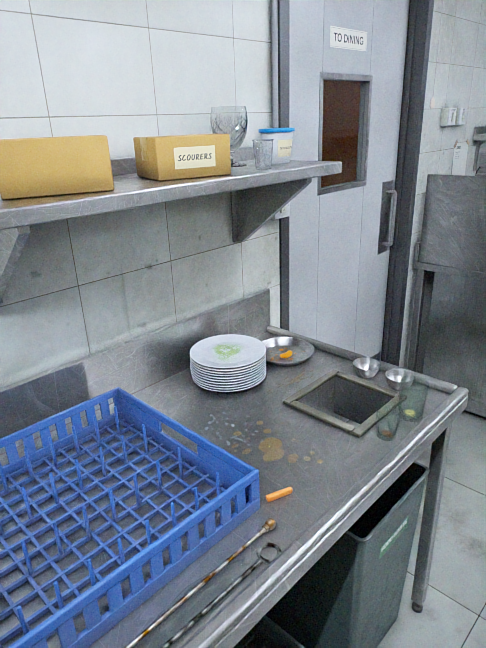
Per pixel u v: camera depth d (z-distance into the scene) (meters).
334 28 1.841
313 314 2.212
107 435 1.241
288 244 1.819
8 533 0.936
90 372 1.309
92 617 0.727
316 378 1.474
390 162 2.372
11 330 1.158
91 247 1.255
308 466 1.101
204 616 0.775
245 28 1.439
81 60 1.123
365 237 2.374
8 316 1.145
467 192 2.332
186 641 0.738
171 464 1.125
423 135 2.378
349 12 1.881
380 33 2.058
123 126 1.237
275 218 1.676
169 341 1.484
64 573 0.847
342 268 2.293
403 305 2.667
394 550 1.398
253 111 1.542
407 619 1.648
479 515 2.063
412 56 2.216
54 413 1.261
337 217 2.161
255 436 1.214
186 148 1.076
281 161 1.393
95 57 1.144
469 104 2.666
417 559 1.593
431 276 2.864
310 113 1.861
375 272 2.532
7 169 0.858
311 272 2.121
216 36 1.373
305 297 2.134
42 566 0.860
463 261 2.443
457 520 2.042
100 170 0.918
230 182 1.101
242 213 1.573
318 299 2.211
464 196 2.347
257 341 1.517
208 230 1.528
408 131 2.336
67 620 0.693
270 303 1.840
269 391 1.414
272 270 1.801
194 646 0.709
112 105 1.203
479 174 2.461
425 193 2.546
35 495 1.046
